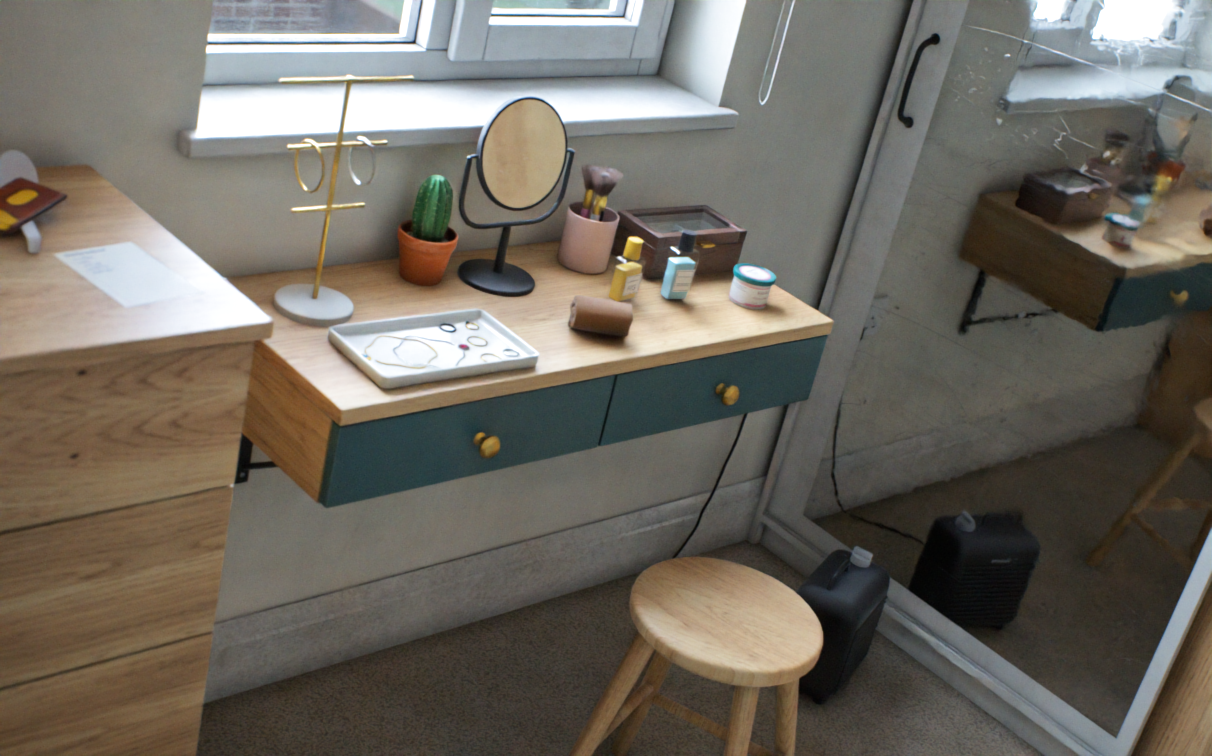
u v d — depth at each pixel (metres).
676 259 2.577
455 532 2.916
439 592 2.938
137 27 2.045
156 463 1.797
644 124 2.691
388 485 2.176
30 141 2.024
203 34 2.111
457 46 2.569
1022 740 3.107
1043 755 3.079
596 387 2.366
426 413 2.158
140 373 1.725
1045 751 3.077
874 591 3.042
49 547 1.755
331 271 2.413
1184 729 2.877
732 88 2.838
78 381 1.679
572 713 2.870
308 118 2.309
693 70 2.865
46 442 1.688
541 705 2.870
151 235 1.919
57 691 1.859
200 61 2.127
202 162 2.202
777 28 2.792
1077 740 3.002
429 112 2.454
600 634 3.102
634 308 2.546
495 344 2.307
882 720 3.062
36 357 1.618
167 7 2.059
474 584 2.993
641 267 2.544
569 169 2.510
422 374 2.148
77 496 1.747
